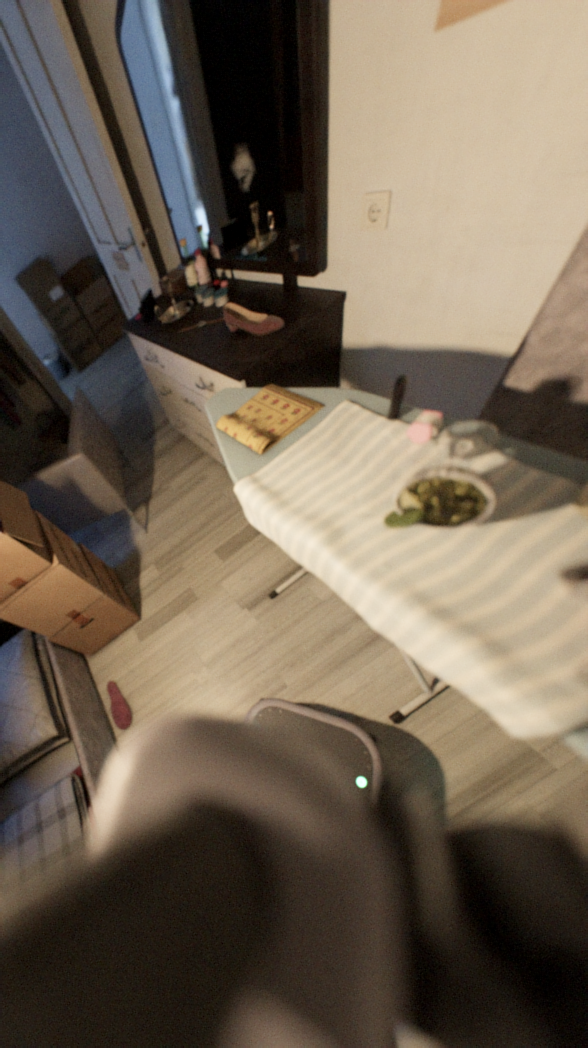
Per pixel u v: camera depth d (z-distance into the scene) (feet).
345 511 2.056
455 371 3.194
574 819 0.499
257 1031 0.432
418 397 3.694
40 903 0.216
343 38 2.362
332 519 2.063
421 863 0.523
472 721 3.360
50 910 0.212
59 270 11.044
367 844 0.493
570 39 1.694
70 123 5.031
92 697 5.047
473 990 0.412
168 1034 0.194
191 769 0.629
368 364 3.954
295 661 4.347
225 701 4.484
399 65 2.227
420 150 2.408
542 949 0.407
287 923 0.467
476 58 1.961
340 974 0.425
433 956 0.436
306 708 3.386
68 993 0.166
